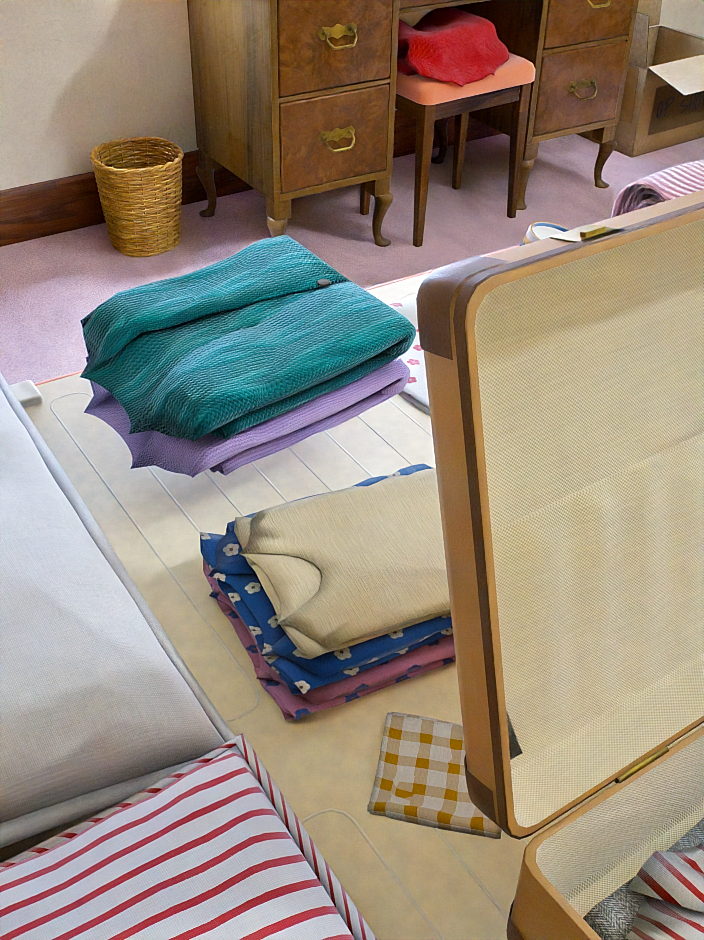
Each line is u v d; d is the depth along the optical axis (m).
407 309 1.480
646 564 0.763
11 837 0.784
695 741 0.782
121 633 0.881
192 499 1.172
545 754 0.770
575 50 3.013
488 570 0.615
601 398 0.697
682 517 0.773
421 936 0.778
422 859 0.828
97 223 3.082
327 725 0.930
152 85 2.973
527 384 0.656
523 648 0.720
